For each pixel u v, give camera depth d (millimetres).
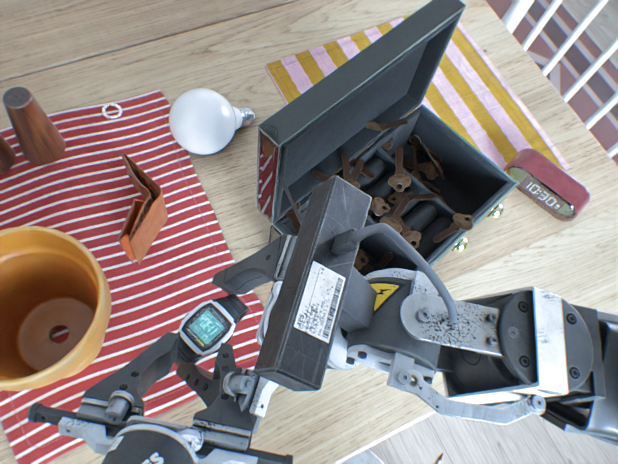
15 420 570
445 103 798
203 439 383
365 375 625
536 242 717
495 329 344
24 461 555
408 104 681
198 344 474
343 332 398
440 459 1305
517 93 819
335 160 639
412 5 875
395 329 337
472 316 343
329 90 501
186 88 768
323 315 311
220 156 728
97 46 784
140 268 651
